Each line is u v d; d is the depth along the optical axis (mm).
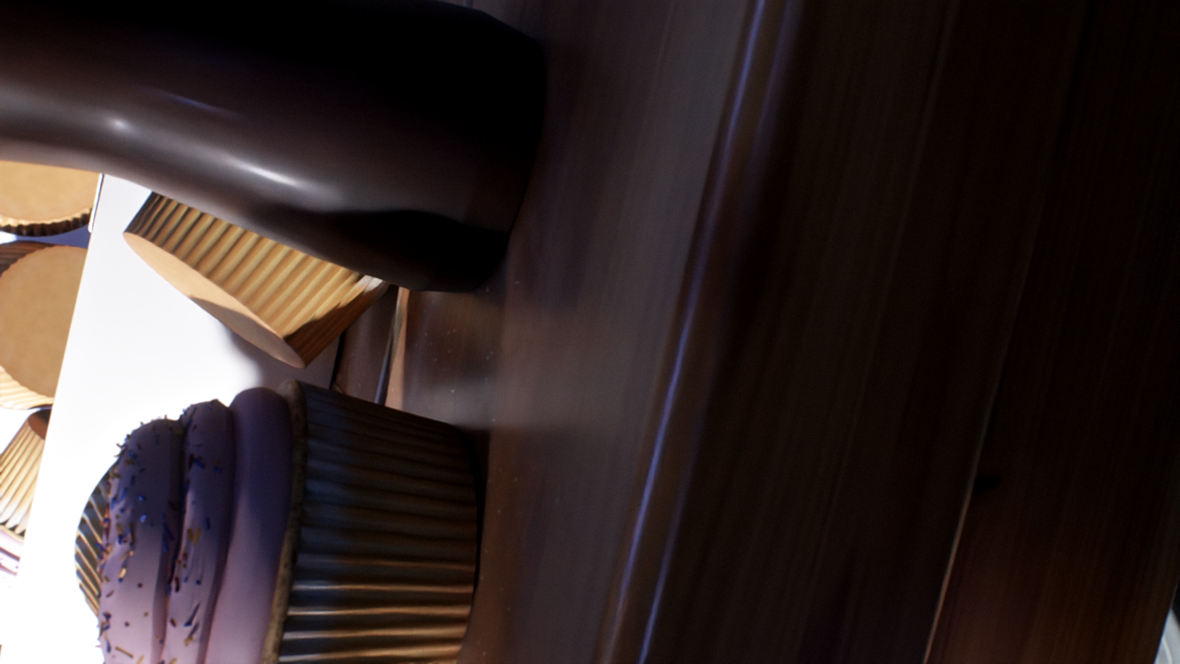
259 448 127
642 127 115
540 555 119
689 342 97
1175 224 189
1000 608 182
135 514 119
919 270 106
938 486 114
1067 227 173
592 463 110
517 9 174
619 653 98
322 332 206
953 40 103
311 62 133
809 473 103
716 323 96
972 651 180
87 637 242
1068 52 112
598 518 106
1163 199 186
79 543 188
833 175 98
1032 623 187
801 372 100
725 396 96
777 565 103
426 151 140
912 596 115
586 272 122
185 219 186
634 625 98
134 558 117
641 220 110
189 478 123
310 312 198
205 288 196
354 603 125
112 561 119
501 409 142
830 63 96
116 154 134
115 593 117
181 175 137
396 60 138
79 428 238
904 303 106
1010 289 114
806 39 94
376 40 138
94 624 243
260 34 132
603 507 106
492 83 144
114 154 134
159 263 204
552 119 145
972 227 109
